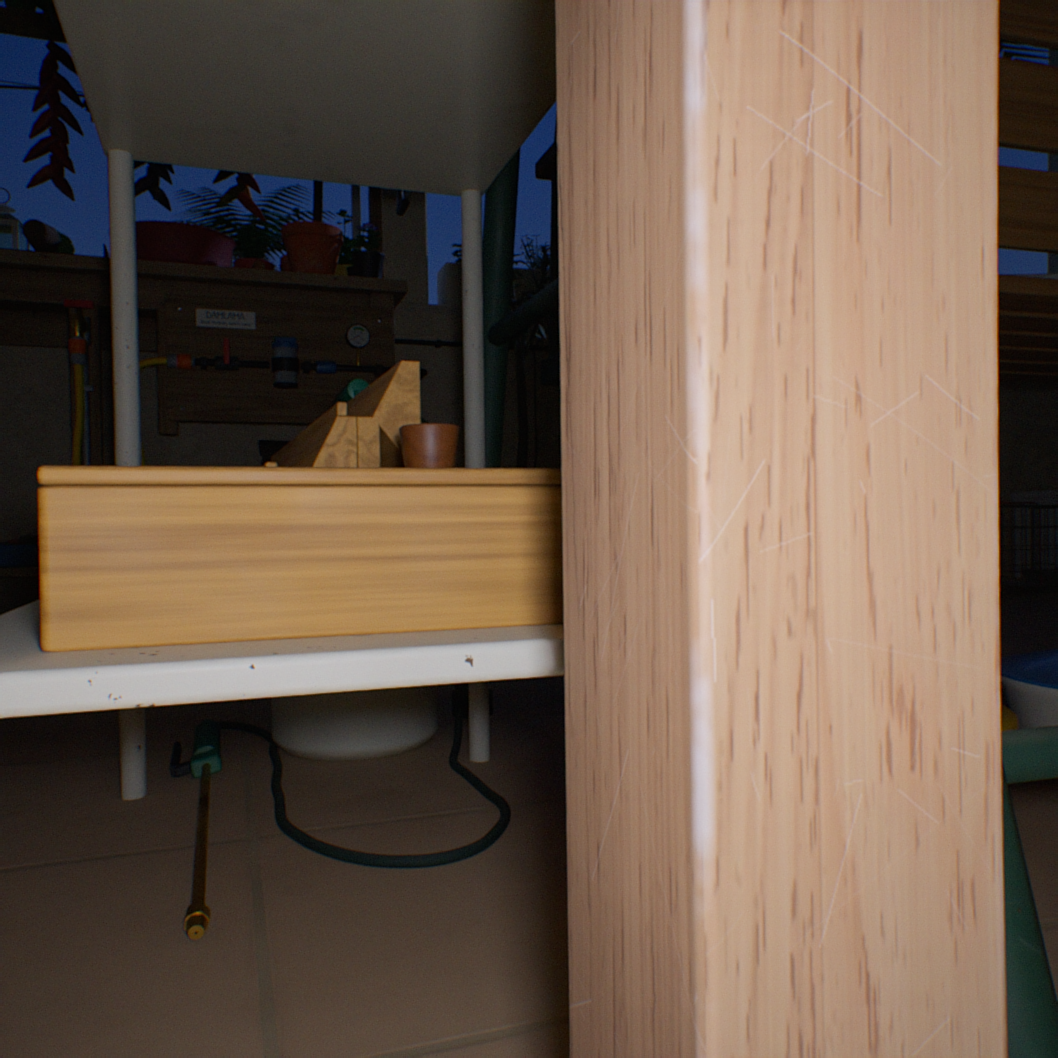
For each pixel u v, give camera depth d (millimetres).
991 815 155
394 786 851
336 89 709
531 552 319
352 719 933
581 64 177
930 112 150
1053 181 748
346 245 2622
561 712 1164
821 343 144
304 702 940
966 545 153
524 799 805
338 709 932
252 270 2125
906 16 149
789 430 142
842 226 145
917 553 150
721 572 138
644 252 152
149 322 2496
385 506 302
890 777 149
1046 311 862
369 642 282
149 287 2099
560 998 472
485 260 1009
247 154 831
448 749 985
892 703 149
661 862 150
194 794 837
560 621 323
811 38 143
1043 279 797
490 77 693
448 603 309
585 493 179
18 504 2465
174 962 519
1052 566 3349
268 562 290
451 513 309
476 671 275
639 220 154
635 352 156
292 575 292
